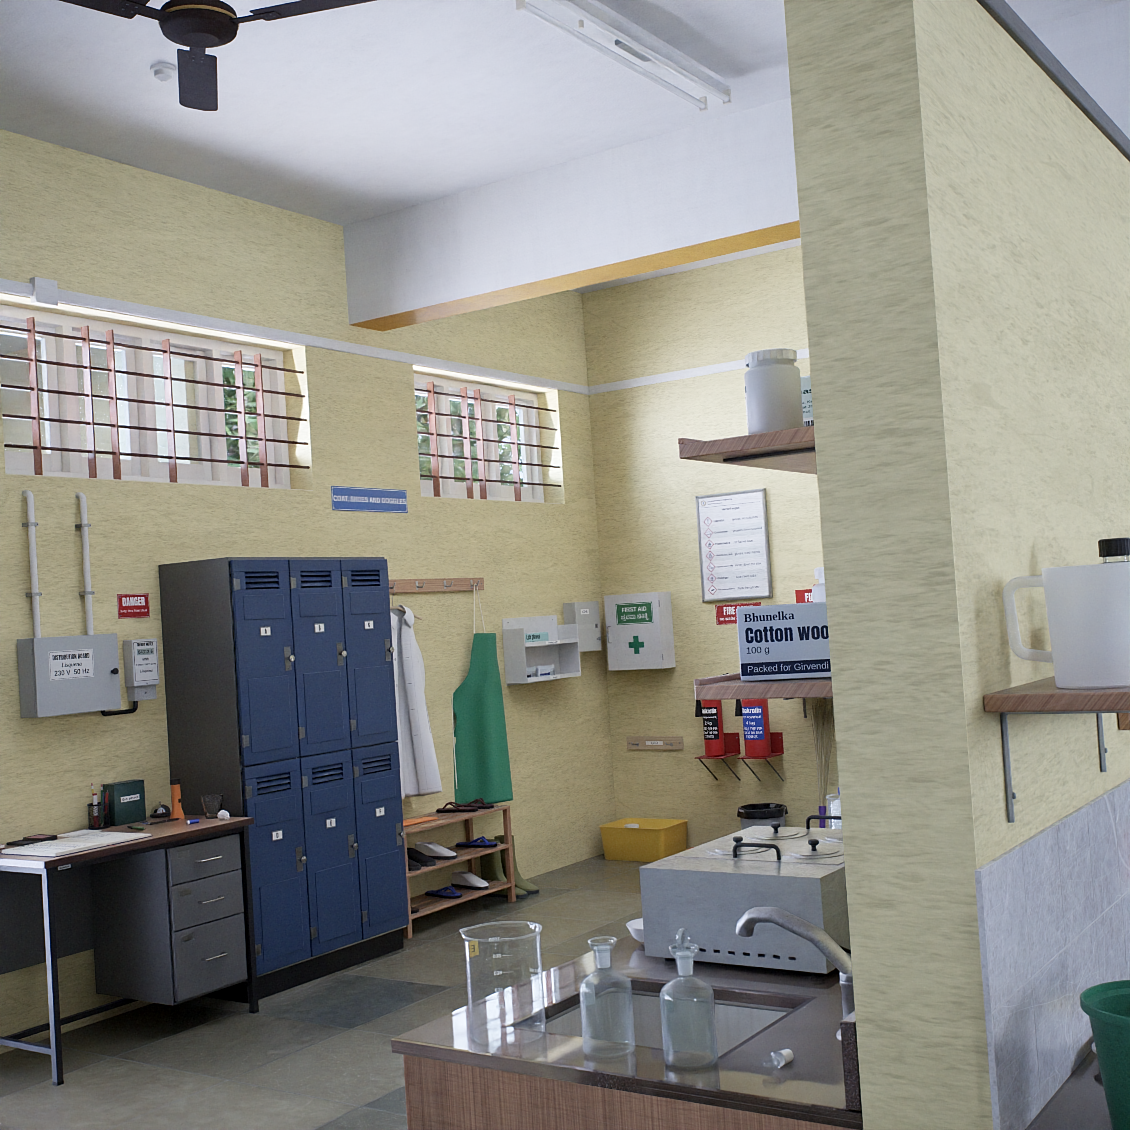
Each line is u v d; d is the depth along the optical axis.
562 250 6.191
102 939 5.351
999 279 1.697
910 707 1.511
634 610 8.355
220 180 6.128
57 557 5.431
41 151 5.503
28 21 4.456
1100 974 1.826
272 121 5.463
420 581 7.211
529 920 6.745
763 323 8.032
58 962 5.306
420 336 7.383
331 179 6.212
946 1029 1.492
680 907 2.226
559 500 8.429
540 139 5.866
